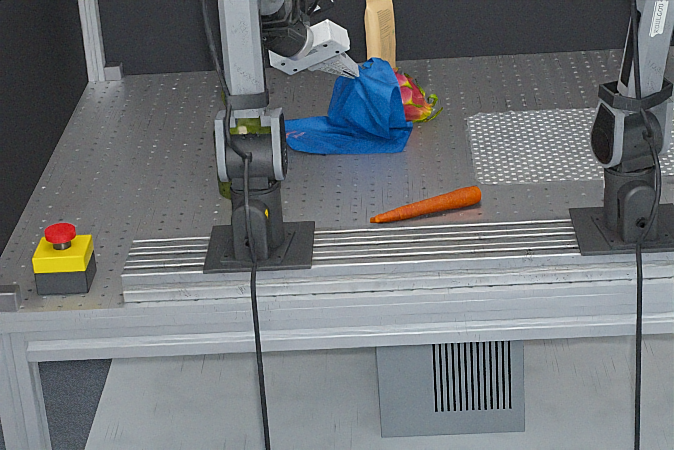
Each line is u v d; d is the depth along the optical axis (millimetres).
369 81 2431
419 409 2566
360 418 2651
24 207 2332
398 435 2587
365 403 2695
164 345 2050
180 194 2348
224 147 1977
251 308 2013
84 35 2816
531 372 2755
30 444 2117
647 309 2014
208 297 2022
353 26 2830
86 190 2385
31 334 2048
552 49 2840
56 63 2595
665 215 2059
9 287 2031
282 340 2043
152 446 2612
